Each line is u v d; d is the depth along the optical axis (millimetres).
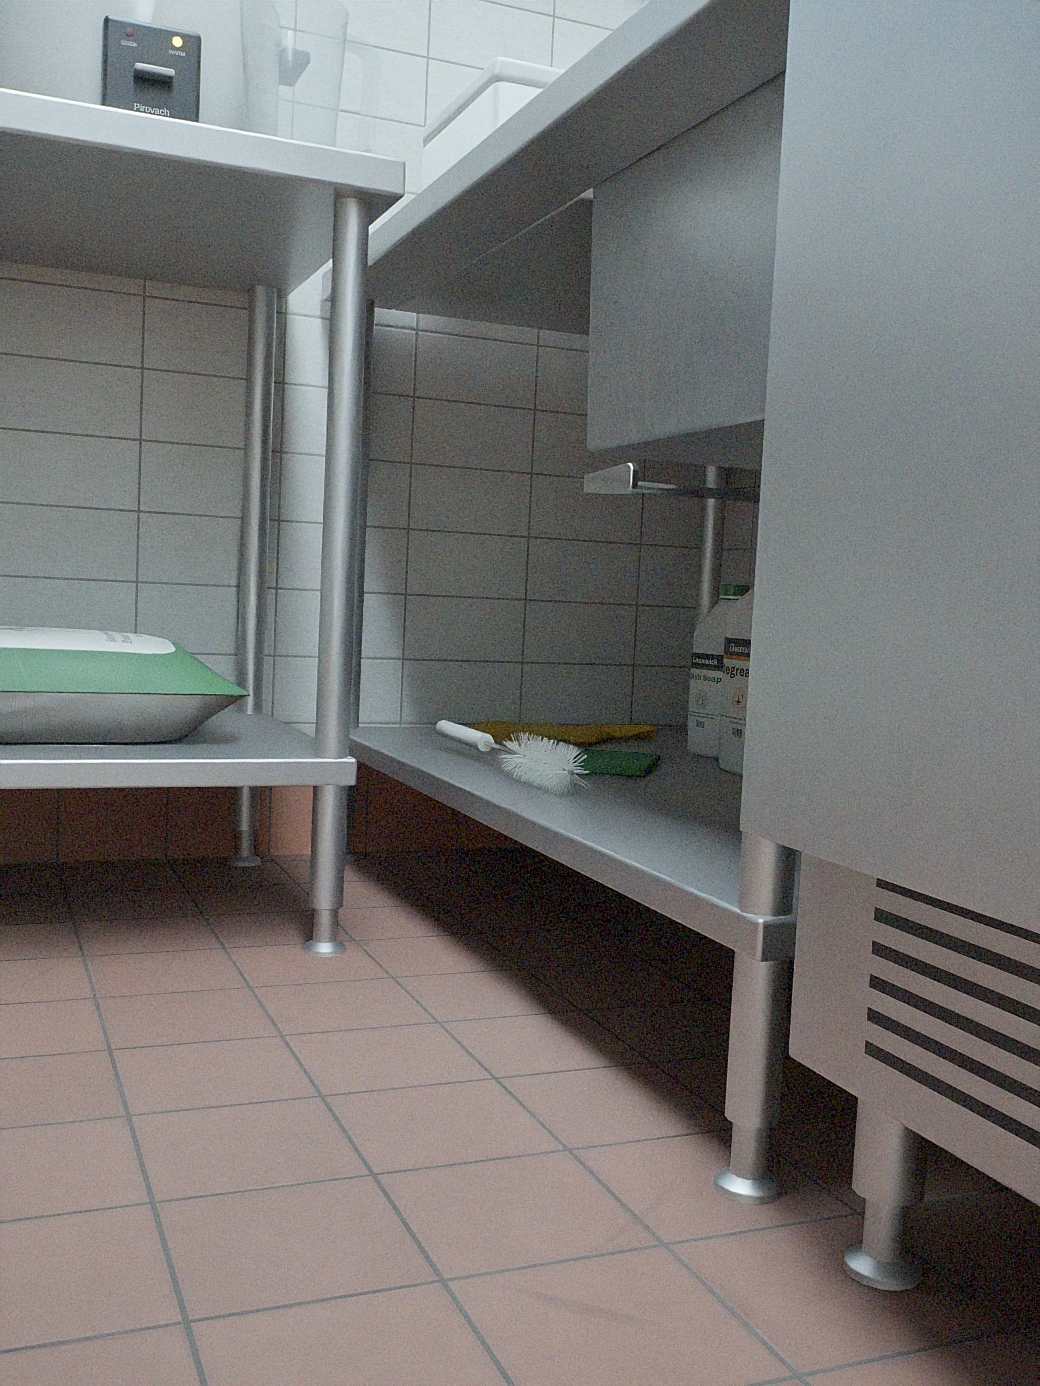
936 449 664
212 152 1323
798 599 773
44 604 1851
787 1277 817
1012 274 617
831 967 818
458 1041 1216
